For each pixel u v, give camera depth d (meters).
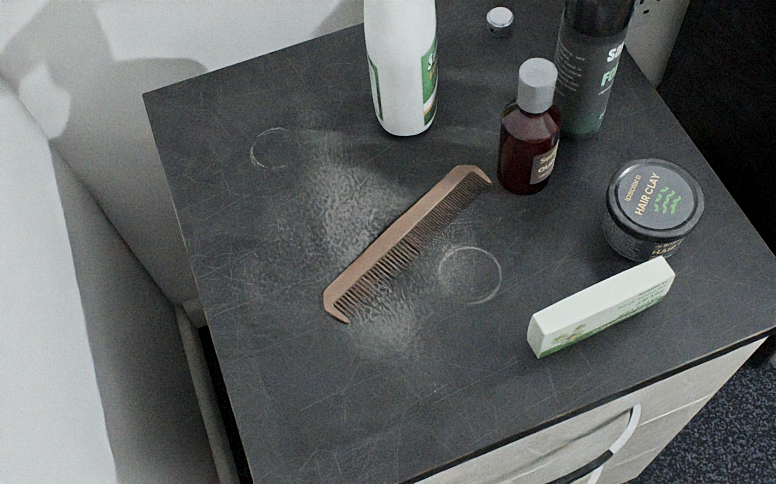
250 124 0.711
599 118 0.667
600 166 0.672
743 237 0.632
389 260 0.637
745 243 0.630
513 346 0.596
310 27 0.858
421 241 0.644
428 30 0.605
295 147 0.696
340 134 0.701
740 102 1.016
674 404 0.750
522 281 0.622
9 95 0.757
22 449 0.500
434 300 0.618
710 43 1.033
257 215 0.663
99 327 0.775
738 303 0.605
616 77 0.718
